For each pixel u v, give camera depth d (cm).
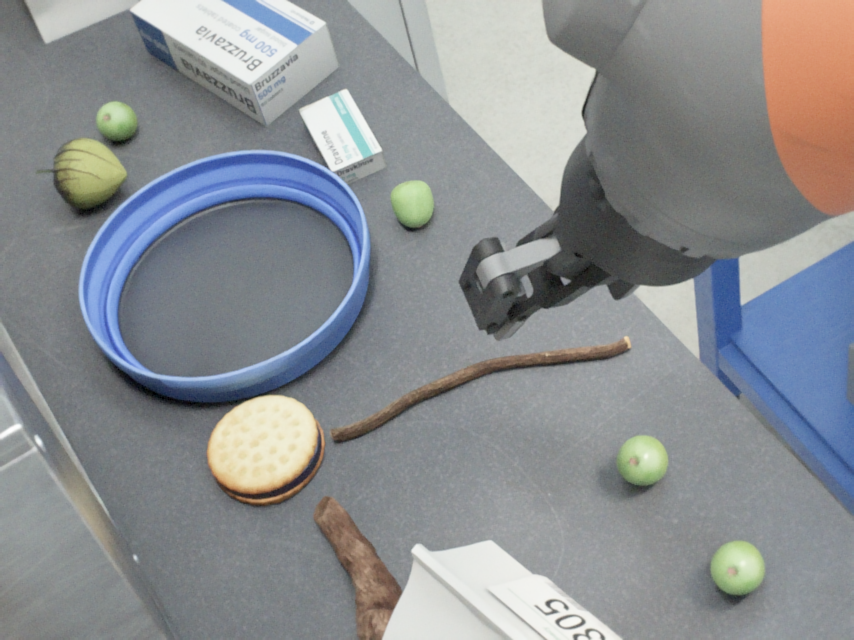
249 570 85.5
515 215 97.8
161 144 107.7
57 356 97.5
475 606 65.7
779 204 51.1
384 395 91.1
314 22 106.3
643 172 54.7
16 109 112.7
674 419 86.5
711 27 45.2
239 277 98.0
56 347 98.0
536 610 67.8
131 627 64.3
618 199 57.6
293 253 98.6
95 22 117.2
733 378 184.2
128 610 63.4
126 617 63.7
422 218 97.4
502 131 232.0
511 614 66.9
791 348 181.1
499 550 71.9
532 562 82.7
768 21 44.2
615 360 89.7
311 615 83.1
